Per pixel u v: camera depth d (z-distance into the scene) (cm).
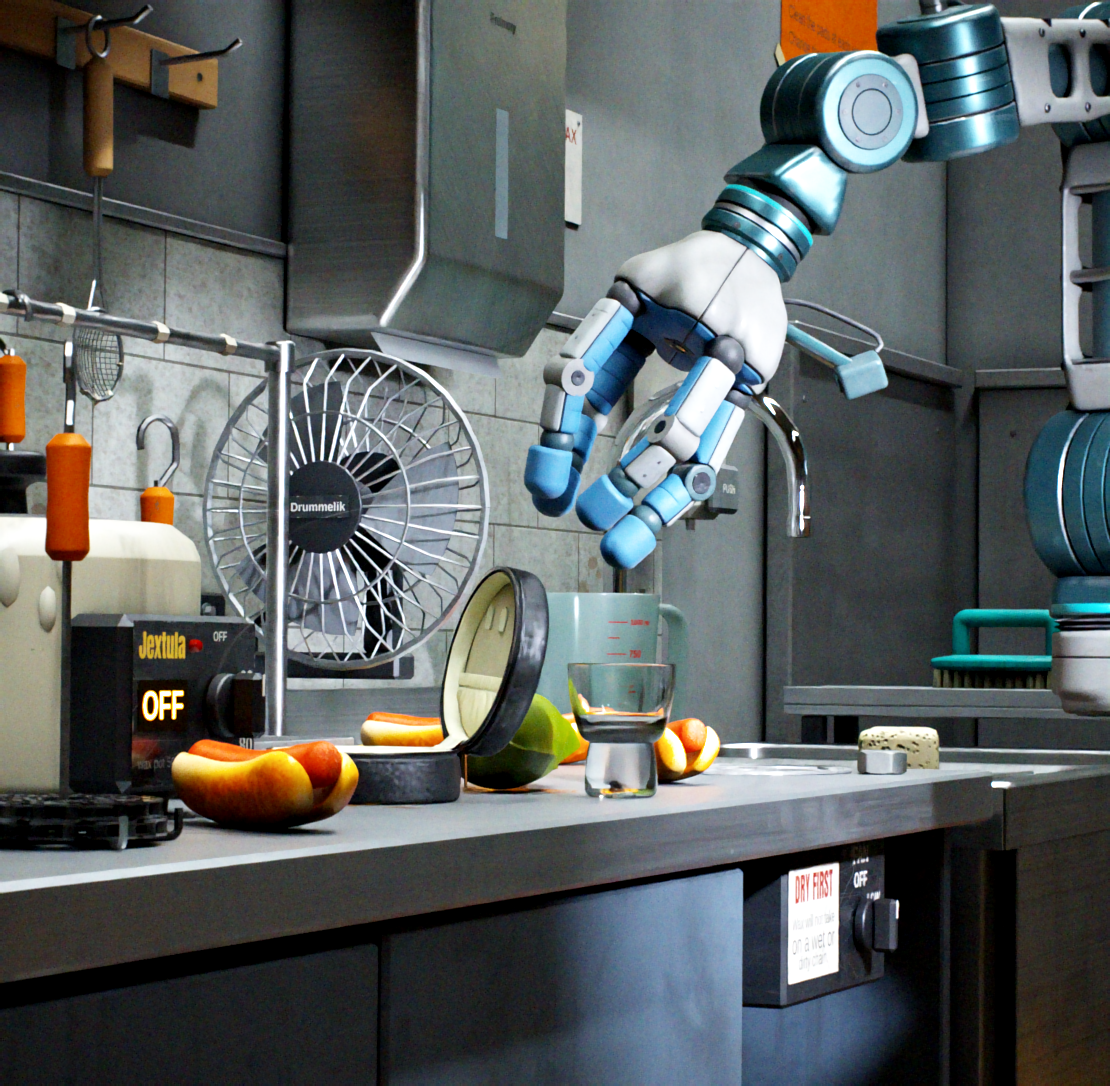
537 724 183.4
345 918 133.0
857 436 387.8
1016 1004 230.9
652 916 167.4
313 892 130.4
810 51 377.9
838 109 175.7
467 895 144.1
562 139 276.3
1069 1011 244.3
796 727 361.9
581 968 158.7
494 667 174.3
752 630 359.0
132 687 147.0
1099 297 197.4
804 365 369.8
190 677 151.6
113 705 146.7
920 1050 223.5
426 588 280.9
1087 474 194.5
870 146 176.8
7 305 191.0
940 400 420.1
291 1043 130.7
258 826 142.6
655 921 167.8
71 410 132.7
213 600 244.5
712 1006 175.6
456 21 256.6
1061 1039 242.1
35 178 224.0
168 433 240.1
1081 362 197.7
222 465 247.6
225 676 153.4
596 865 157.9
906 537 406.1
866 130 176.5
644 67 329.7
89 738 147.2
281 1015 130.0
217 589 246.8
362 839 136.7
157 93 235.9
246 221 252.0
